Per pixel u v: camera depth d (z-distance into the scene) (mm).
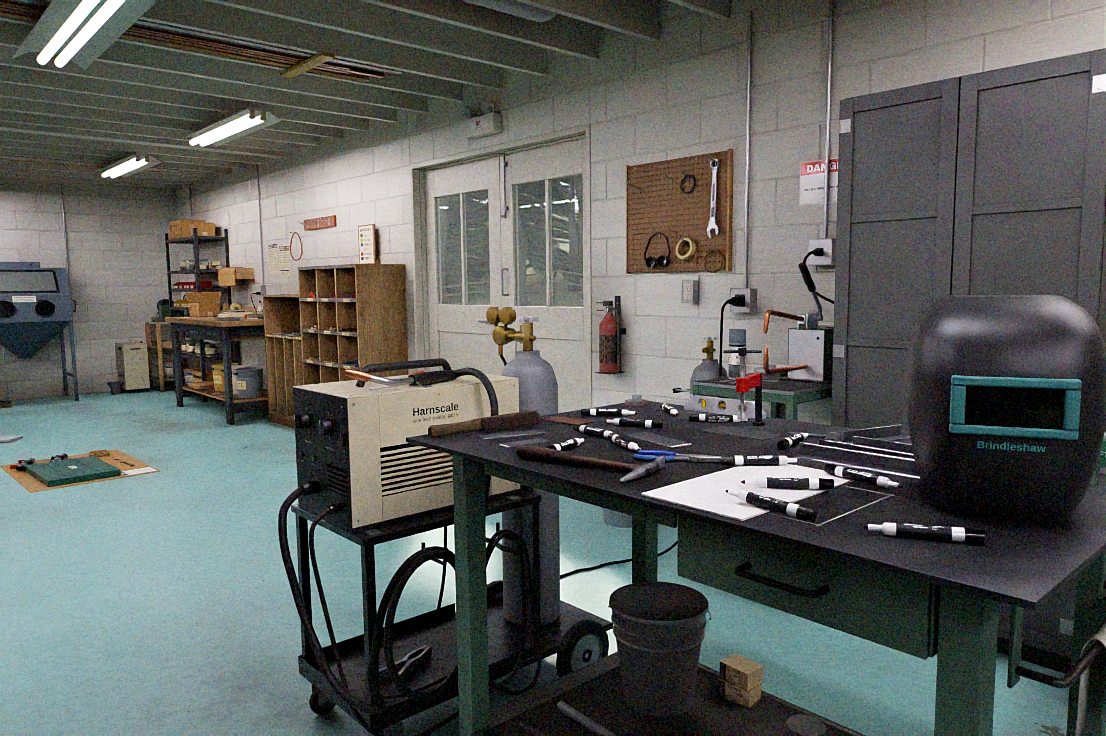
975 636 899
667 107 3772
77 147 6714
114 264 9012
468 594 1669
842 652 2497
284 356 6526
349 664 2145
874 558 915
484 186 5028
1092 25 2482
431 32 3856
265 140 6574
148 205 9206
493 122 4660
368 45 4074
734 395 2905
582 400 4525
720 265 3557
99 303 8938
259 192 7477
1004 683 2294
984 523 1041
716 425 1775
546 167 4575
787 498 1158
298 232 6928
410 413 1911
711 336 3681
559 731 1707
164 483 4764
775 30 3308
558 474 1336
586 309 4421
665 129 3786
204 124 5859
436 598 2966
